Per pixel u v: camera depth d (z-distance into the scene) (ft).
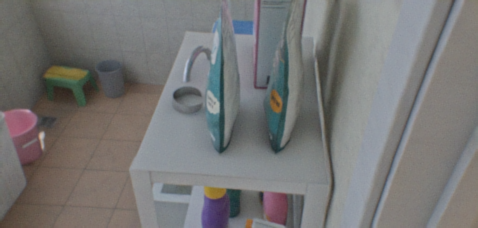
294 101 1.974
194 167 2.033
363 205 1.277
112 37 10.608
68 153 9.248
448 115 0.995
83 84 10.537
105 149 9.347
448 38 0.876
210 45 3.007
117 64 10.815
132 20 10.245
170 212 4.940
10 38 9.579
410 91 0.993
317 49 3.046
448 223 1.175
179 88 2.470
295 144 2.169
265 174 1.998
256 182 2.001
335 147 2.023
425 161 1.093
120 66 10.744
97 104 10.669
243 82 2.630
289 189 2.009
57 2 10.173
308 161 2.070
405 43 0.997
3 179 7.742
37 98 10.713
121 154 9.220
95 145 9.452
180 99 2.482
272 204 3.070
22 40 10.004
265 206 3.139
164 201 4.819
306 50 2.951
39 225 7.770
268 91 2.078
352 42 1.801
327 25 2.620
